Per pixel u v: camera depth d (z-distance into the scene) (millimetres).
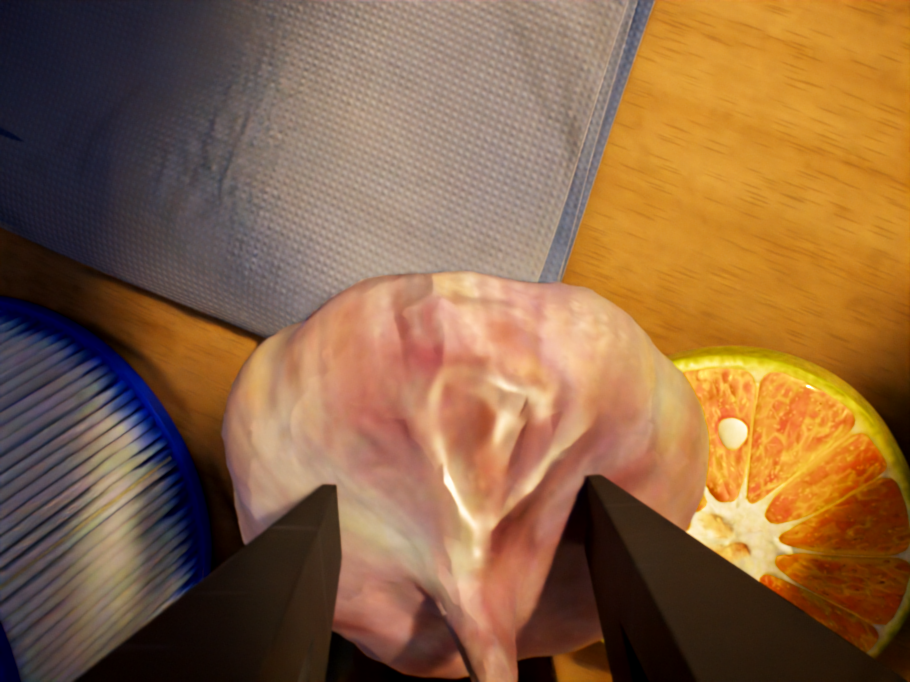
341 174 293
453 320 165
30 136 311
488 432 162
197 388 331
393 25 282
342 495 165
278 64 293
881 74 259
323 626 156
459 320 165
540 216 281
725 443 262
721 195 276
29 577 282
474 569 159
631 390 167
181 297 314
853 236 270
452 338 163
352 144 291
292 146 294
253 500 173
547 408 163
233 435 176
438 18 278
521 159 280
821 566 263
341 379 164
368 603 169
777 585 267
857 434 253
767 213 274
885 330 273
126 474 324
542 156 278
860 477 255
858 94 261
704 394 260
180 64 299
